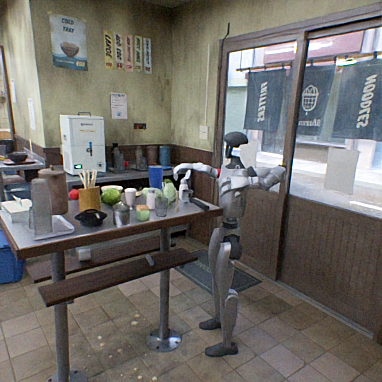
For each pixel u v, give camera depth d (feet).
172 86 12.178
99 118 9.840
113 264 10.132
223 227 6.383
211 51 10.247
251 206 9.817
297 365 6.504
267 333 7.338
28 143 11.722
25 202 5.286
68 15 9.785
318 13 7.380
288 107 8.315
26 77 10.770
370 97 7.340
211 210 5.743
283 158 8.619
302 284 8.852
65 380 5.749
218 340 7.042
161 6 11.339
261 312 8.040
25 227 4.502
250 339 7.118
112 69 10.814
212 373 6.210
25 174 12.711
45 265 5.715
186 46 11.214
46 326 7.355
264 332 7.357
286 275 9.243
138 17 10.964
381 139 7.232
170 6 11.404
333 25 7.359
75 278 5.316
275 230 9.149
